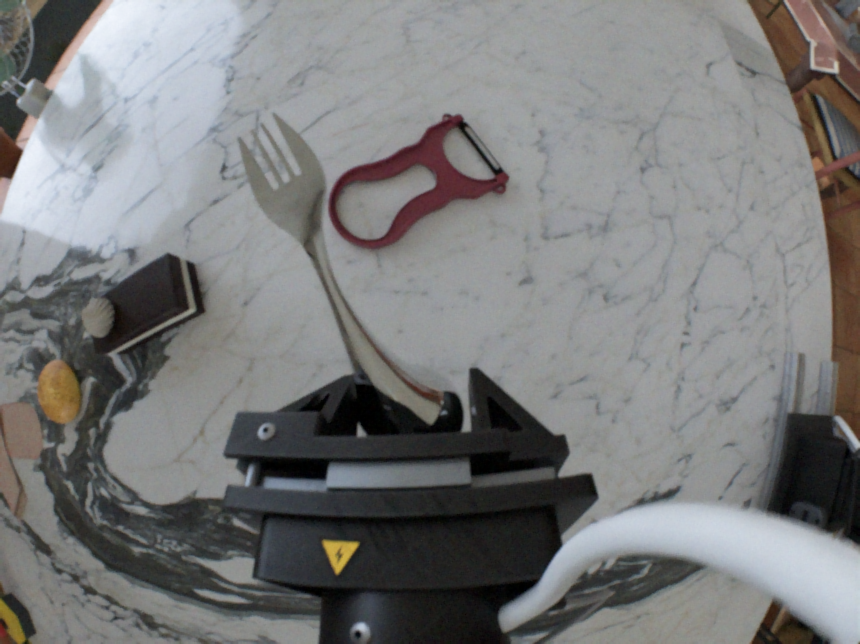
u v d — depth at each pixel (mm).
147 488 267
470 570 71
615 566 260
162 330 274
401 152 292
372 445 95
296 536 79
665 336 282
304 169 136
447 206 294
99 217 298
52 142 315
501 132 303
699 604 250
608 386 278
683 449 271
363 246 286
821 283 288
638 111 308
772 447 269
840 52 371
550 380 279
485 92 308
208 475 270
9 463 259
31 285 290
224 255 291
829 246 1087
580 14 325
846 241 1093
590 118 305
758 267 290
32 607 232
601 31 321
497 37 317
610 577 258
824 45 399
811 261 291
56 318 285
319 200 137
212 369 280
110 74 325
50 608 236
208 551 261
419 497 83
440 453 92
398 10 323
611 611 253
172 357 281
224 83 313
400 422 132
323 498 83
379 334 283
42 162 311
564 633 252
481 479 94
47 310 287
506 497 81
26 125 625
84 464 268
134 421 274
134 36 333
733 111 312
